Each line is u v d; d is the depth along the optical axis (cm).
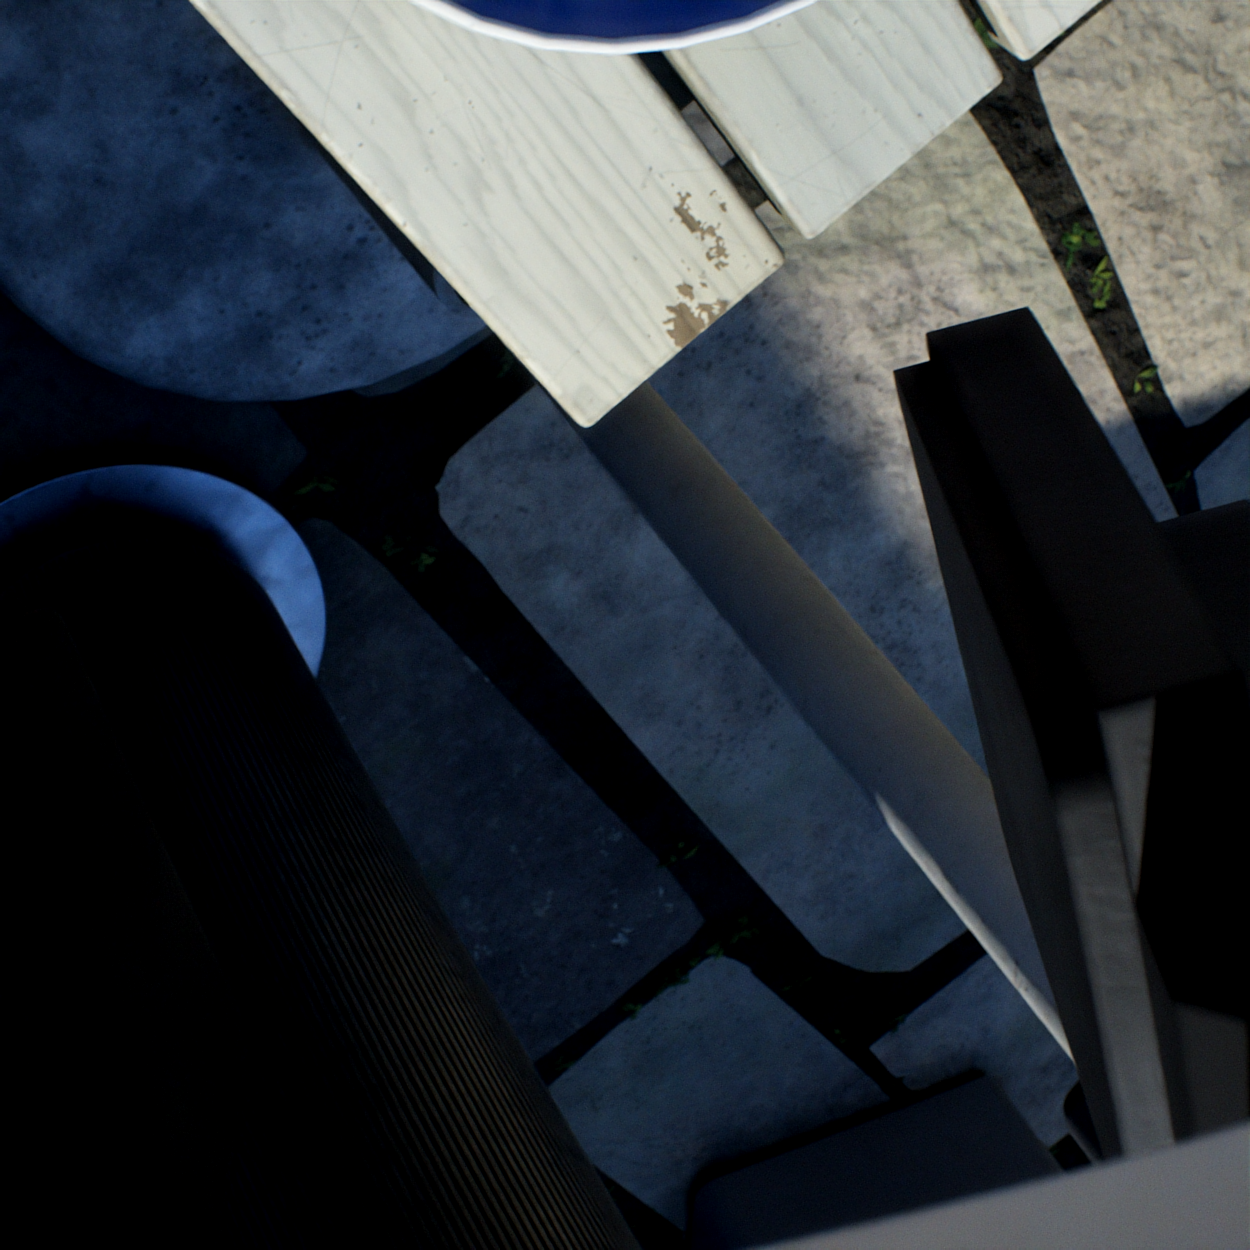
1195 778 7.4
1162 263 170.4
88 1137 9.6
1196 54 158.9
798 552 171.5
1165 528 9.9
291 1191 100.2
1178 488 187.2
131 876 11.2
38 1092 9.2
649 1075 203.2
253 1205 100.6
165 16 115.6
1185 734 7.3
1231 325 178.2
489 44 51.6
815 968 204.7
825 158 58.0
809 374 161.2
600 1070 199.5
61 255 122.2
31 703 10.4
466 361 147.3
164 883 11.7
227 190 123.6
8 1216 8.5
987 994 220.4
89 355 127.7
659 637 170.3
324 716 132.3
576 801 177.0
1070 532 8.4
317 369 134.9
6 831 9.7
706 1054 205.2
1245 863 6.7
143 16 115.1
